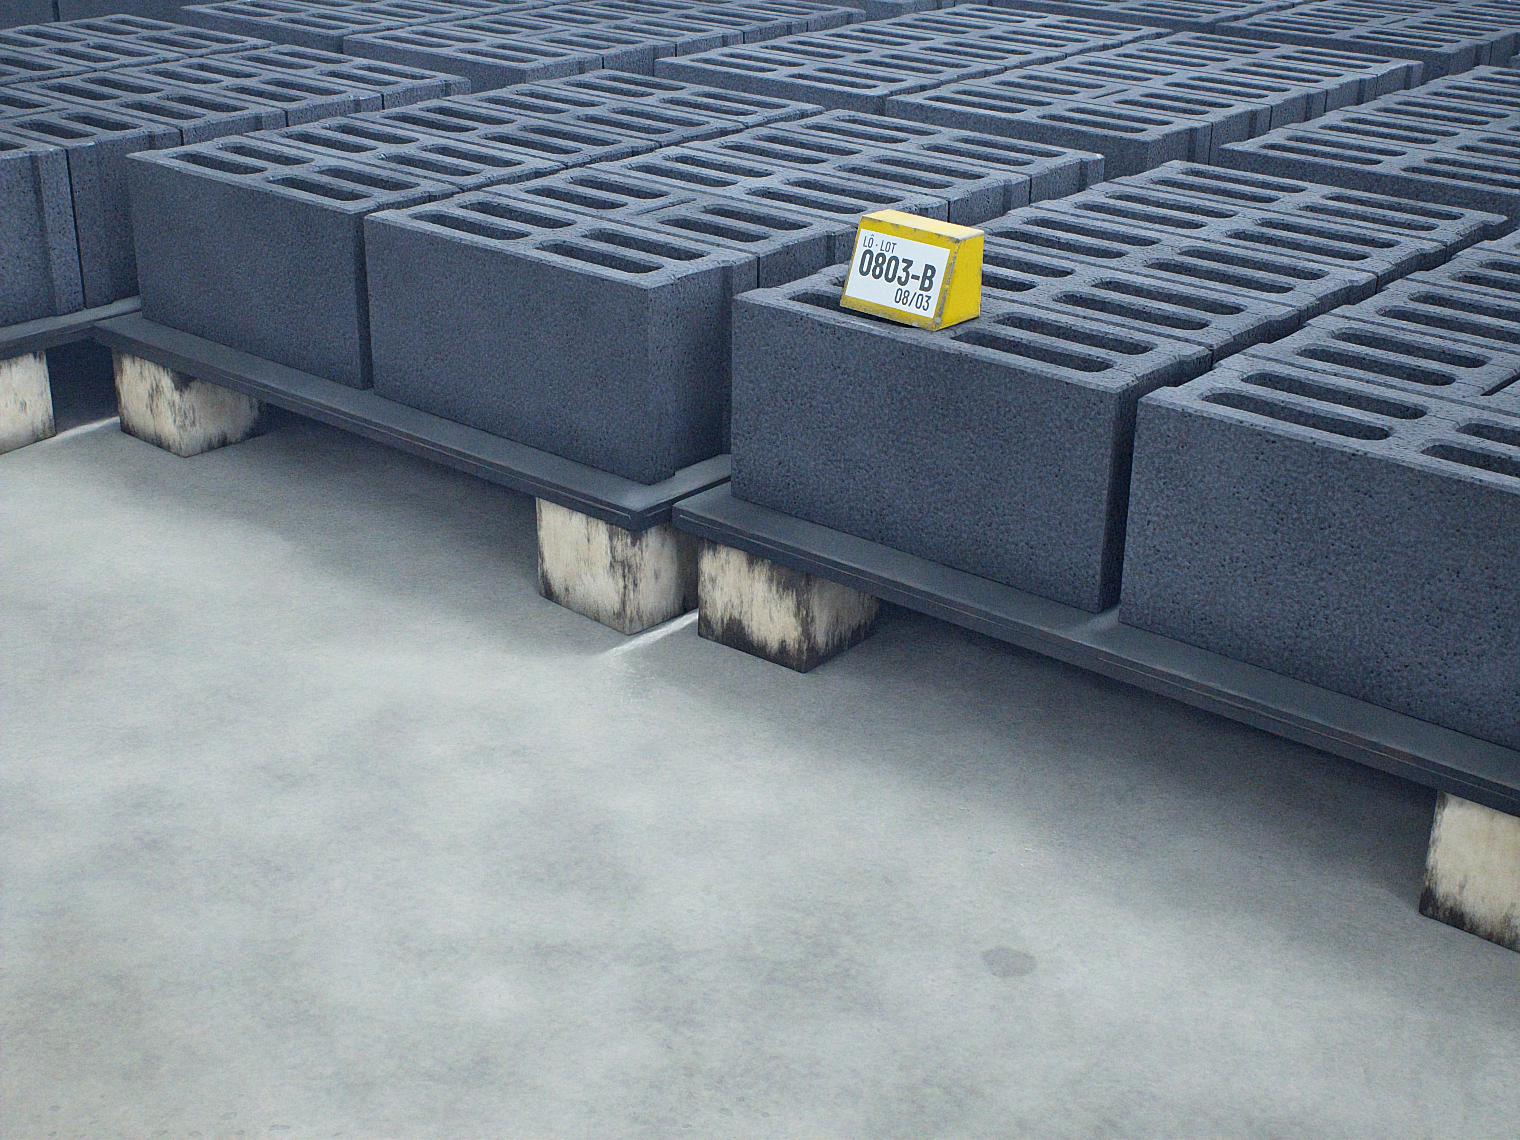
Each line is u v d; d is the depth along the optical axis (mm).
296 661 1878
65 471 2313
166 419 2355
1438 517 1452
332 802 1646
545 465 1970
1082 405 1619
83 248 2400
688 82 2898
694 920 1497
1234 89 2767
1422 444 1493
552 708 1800
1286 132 2509
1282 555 1543
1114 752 1739
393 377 2123
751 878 1550
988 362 1666
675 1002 1404
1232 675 1572
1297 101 2736
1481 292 1864
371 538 2146
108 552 2103
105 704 1796
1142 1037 1375
